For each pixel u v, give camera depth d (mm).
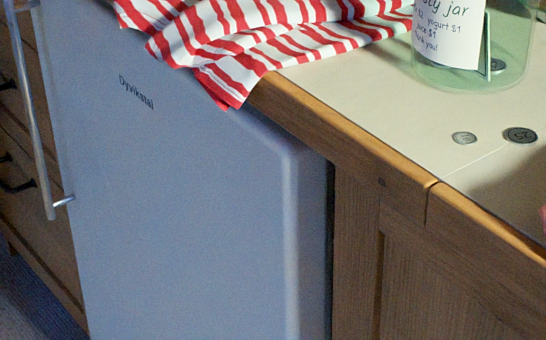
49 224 1678
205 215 1048
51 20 1203
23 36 1395
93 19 1096
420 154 747
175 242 1145
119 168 1204
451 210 702
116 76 1104
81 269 1494
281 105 840
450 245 719
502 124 777
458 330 810
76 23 1141
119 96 1119
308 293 970
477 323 785
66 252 1658
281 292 967
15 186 1763
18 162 1658
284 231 916
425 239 785
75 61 1190
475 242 694
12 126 1607
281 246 931
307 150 870
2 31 1464
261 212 939
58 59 1235
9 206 1850
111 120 1166
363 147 763
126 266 1320
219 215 1019
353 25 904
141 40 1029
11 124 1608
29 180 1677
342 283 919
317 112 800
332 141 796
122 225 1272
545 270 645
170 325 1264
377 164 756
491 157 741
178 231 1126
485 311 771
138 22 944
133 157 1153
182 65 894
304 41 883
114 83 1116
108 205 1287
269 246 951
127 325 1411
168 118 1032
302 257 936
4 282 1980
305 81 837
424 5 789
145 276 1273
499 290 732
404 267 840
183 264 1151
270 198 913
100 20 1083
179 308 1215
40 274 1816
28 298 1940
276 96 841
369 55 871
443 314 819
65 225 1605
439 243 771
